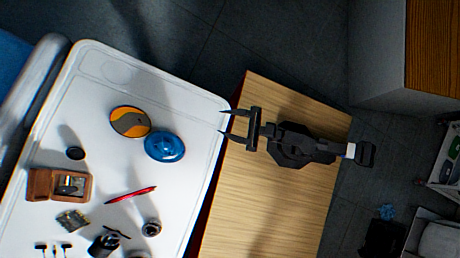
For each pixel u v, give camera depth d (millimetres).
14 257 913
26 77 883
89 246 1001
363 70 2099
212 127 1148
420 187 2825
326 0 2141
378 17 1895
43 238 941
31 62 887
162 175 1082
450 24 1843
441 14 1797
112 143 1000
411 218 2815
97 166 987
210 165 1157
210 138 1147
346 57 2274
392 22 1773
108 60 969
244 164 1353
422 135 2759
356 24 2139
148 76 1027
